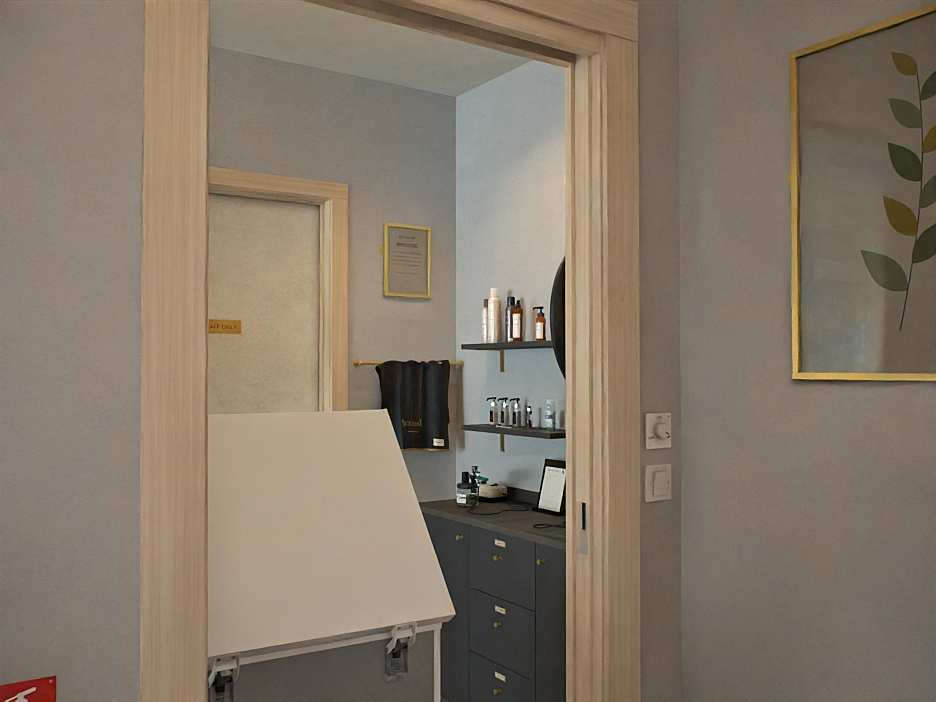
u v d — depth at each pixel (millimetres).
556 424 3426
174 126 1417
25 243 1303
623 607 1971
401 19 1781
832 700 1759
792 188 1826
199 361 1435
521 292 3622
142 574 1380
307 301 3704
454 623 3296
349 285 3731
